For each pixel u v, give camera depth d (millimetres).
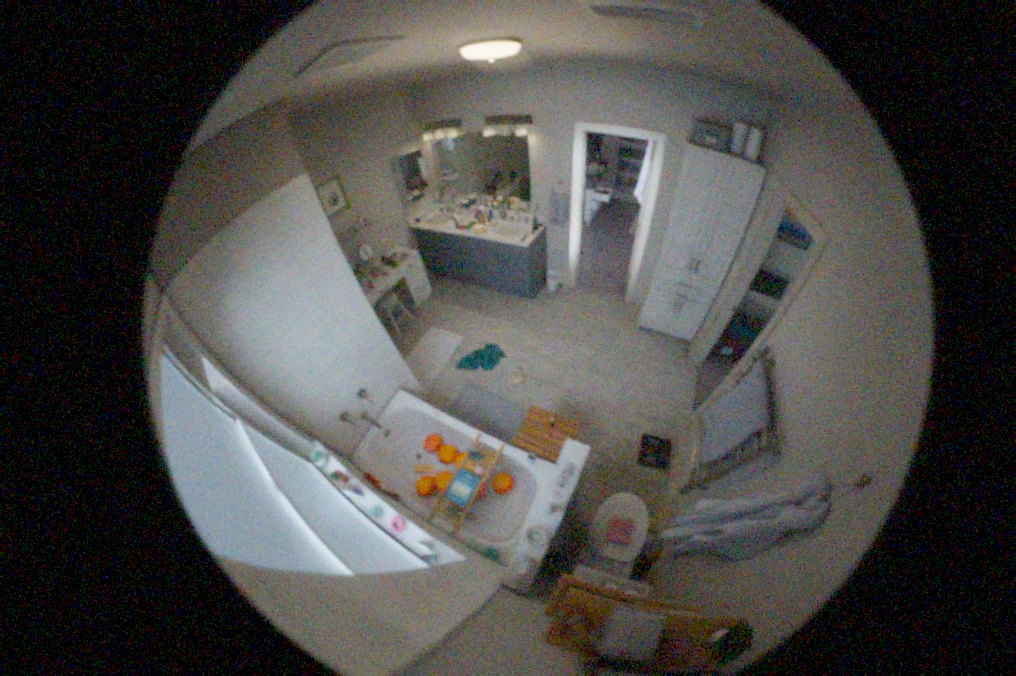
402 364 2162
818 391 702
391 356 2015
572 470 1235
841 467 446
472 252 3357
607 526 1498
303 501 683
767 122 1391
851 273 597
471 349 3106
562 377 2830
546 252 3536
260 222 831
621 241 4609
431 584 538
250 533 290
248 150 614
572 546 1760
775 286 2330
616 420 2484
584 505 1982
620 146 4986
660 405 2557
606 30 690
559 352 3046
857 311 550
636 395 2650
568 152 2484
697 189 1862
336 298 1415
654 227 2683
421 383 2800
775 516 610
